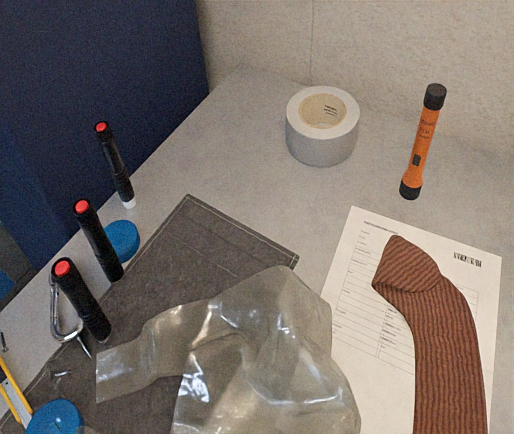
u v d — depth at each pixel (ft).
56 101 2.007
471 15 1.916
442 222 1.829
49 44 1.884
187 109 2.930
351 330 1.562
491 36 1.917
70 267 1.296
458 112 2.224
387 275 1.631
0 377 1.524
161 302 1.696
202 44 3.106
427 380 1.416
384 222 1.855
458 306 1.569
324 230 1.857
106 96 2.263
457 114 2.233
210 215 1.957
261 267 1.758
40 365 1.583
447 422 1.333
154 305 1.690
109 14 2.114
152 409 1.442
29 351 1.622
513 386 1.395
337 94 2.177
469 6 1.900
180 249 1.851
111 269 1.656
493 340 1.494
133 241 1.840
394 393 1.413
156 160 2.236
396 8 2.101
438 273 1.648
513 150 2.165
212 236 1.880
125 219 1.998
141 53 2.387
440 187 1.952
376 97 2.473
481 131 2.209
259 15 2.637
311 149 2.035
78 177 2.271
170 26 2.523
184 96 2.855
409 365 1.465
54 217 2.239
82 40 2.026
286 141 2.213
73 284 1.323
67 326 1.675
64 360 1.574
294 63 2.692
